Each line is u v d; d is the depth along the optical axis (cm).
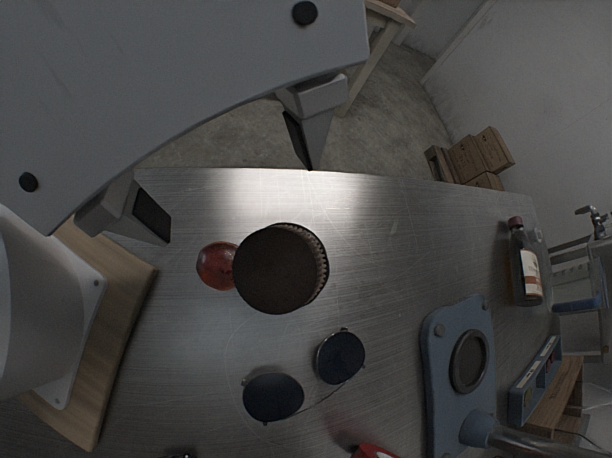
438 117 220.5
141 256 14.9
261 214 19.7
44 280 7.1
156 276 14.9
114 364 10.2
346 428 14.7
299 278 12.3
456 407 16.9
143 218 7.5
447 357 18.9
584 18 51.3
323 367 15.4
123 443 8.2
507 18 111.1
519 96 127.7
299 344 16.7
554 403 17.7
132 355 11.9
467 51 166.4
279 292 12.3
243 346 15.3
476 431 14.2
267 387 13.6
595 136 73.4
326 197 22.5
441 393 17.1
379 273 21.4
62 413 6.4
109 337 10.8
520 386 20.6
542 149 117.6
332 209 22.3
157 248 15.6
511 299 28.0
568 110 89.4
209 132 120.1
